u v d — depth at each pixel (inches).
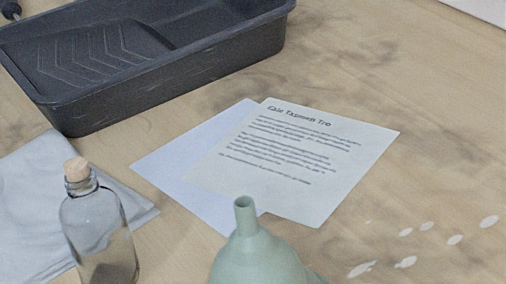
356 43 29.85
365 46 29.58
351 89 27.34
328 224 21.95
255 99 27.61
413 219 21.70
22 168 25.09
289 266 17.62
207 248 21.80
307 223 22.05
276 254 17.52
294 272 17.71
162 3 32.74
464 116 25.23
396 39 29.69
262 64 29.49
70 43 29.92
